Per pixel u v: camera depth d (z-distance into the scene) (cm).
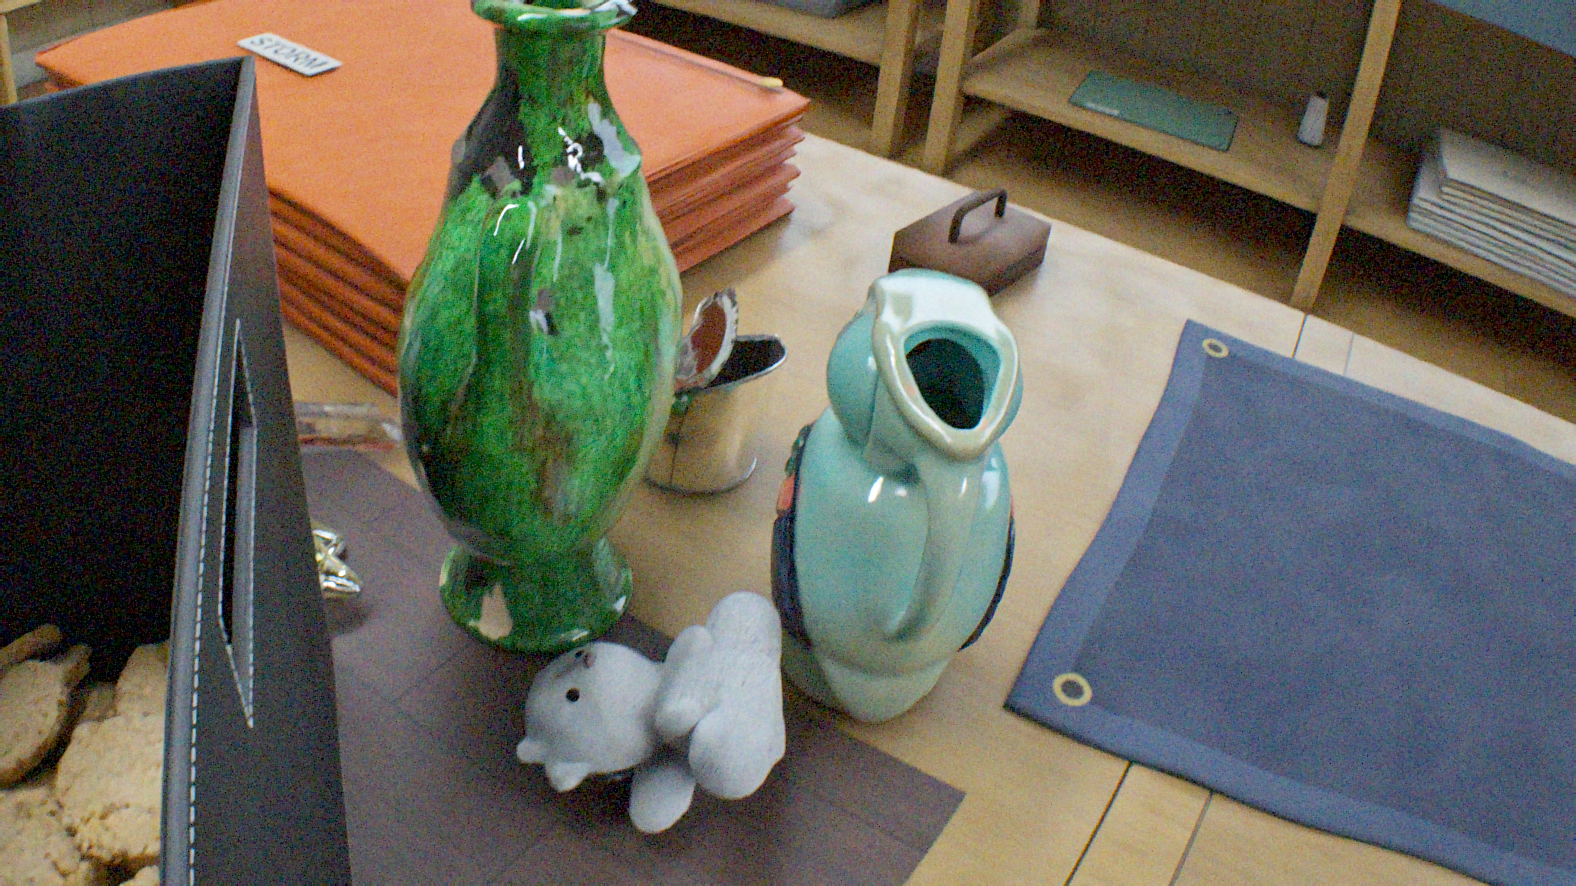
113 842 36.2
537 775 50.1
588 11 44.6
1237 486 67.5
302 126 85.0
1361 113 184.7
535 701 48.7
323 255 75.6
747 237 95.0
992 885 44.2
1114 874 43.9
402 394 48.3
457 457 45.3
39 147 39.8
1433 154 202.3
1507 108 206.9
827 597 48.9
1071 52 263.1
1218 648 55.6
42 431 44.6
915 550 46.8
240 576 27.9
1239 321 85.5
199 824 16.4
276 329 43.9
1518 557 59.0
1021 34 272.0
